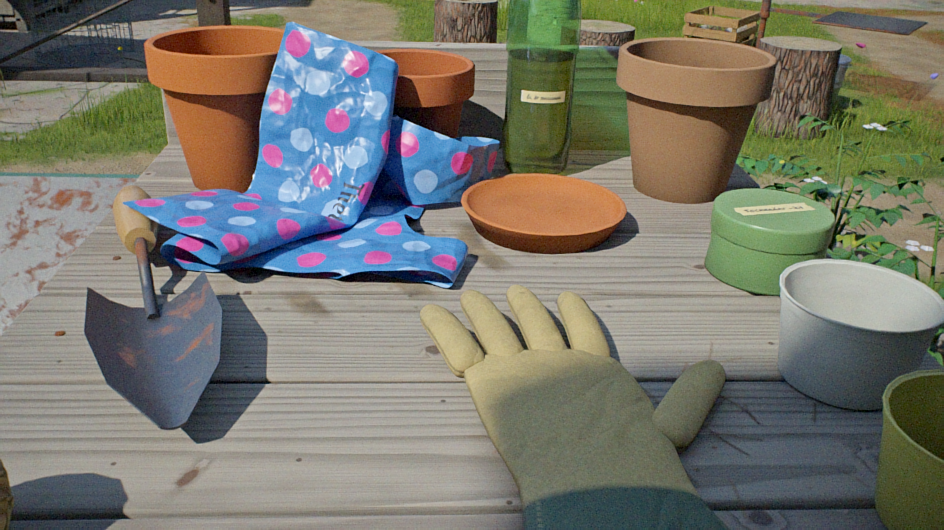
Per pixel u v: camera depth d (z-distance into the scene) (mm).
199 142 694
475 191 695
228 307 544
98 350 448
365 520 375
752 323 547
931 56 5441
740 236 577
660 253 640
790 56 3564
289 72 657
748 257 578
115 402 448
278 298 557
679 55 778
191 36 741
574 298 526
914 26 4173
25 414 436
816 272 507
